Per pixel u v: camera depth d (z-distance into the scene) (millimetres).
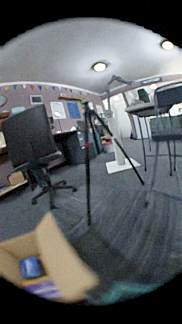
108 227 474
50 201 769
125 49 989
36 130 639
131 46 849
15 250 234
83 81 2402
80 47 932
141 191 696
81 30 467
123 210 573
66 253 169
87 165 557
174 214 353
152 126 4261
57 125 2291
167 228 301
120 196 732
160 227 332
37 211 763
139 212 503
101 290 117
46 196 1036
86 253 330
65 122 2475
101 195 825
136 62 1448
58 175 1743
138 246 291
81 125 2028
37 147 672
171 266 102
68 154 2327
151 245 263
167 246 210
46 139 681
